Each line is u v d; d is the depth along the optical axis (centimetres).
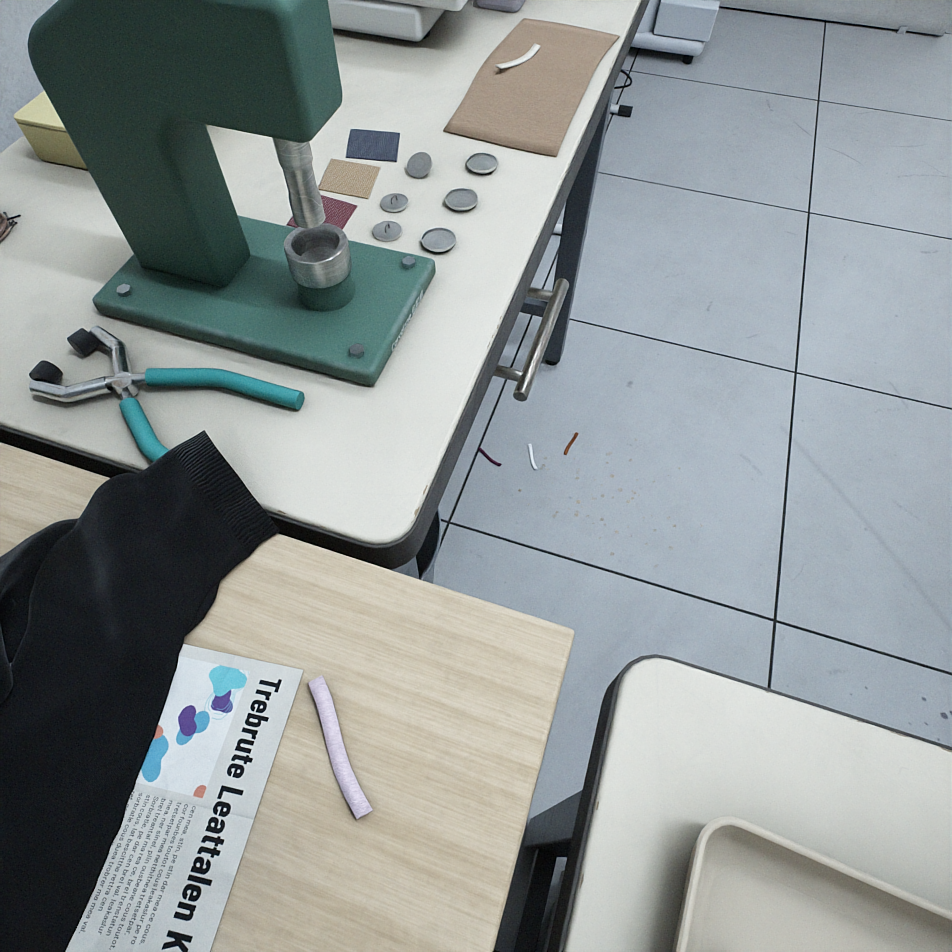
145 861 24.7
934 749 26.9
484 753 26.9
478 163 49.8
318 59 27.6
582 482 122.8
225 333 38.4
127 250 44.6
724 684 28.4
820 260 157.1
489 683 28.5
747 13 229.0
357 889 24.3
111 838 25.0
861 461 125.0
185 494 32.4
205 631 29.8
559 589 111.0
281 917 23.8
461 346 39.5
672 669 28.8
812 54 212.6
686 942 21.7
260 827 25.4
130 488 32.2
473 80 56.6
